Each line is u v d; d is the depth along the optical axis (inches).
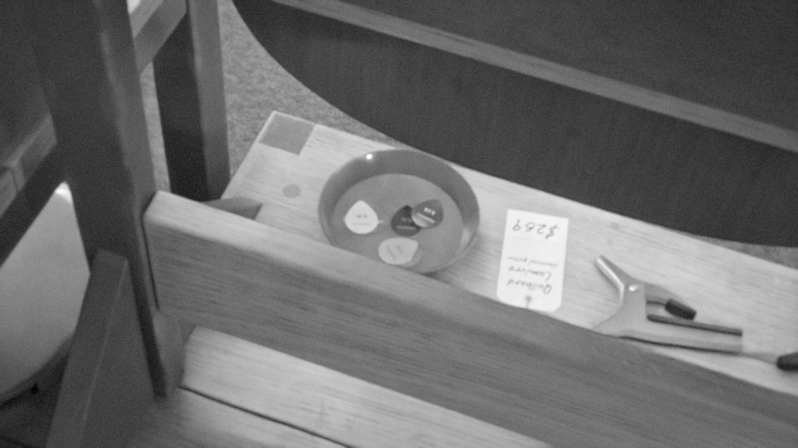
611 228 33.52
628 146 21.25
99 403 25.41
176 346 28.12
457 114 22.19
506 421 24.38
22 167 24.78
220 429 28.59
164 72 33.56
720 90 15.64
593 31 15.63
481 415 24.54
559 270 32.40
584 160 21.97
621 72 15.99
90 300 24.72
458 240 32.60
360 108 23.07
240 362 29.84
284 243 23.07
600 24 15.50
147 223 23.39
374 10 16.69
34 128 25.07
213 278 24.10
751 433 21.70
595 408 22.86
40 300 37.29
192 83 33.50
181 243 23.52
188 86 33.66
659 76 15.82
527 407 23.69
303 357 25.27
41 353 36.05
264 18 22.06
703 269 32.80
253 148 34.53
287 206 33.22
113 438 26.96
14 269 37.98
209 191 37.25
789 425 21.23
